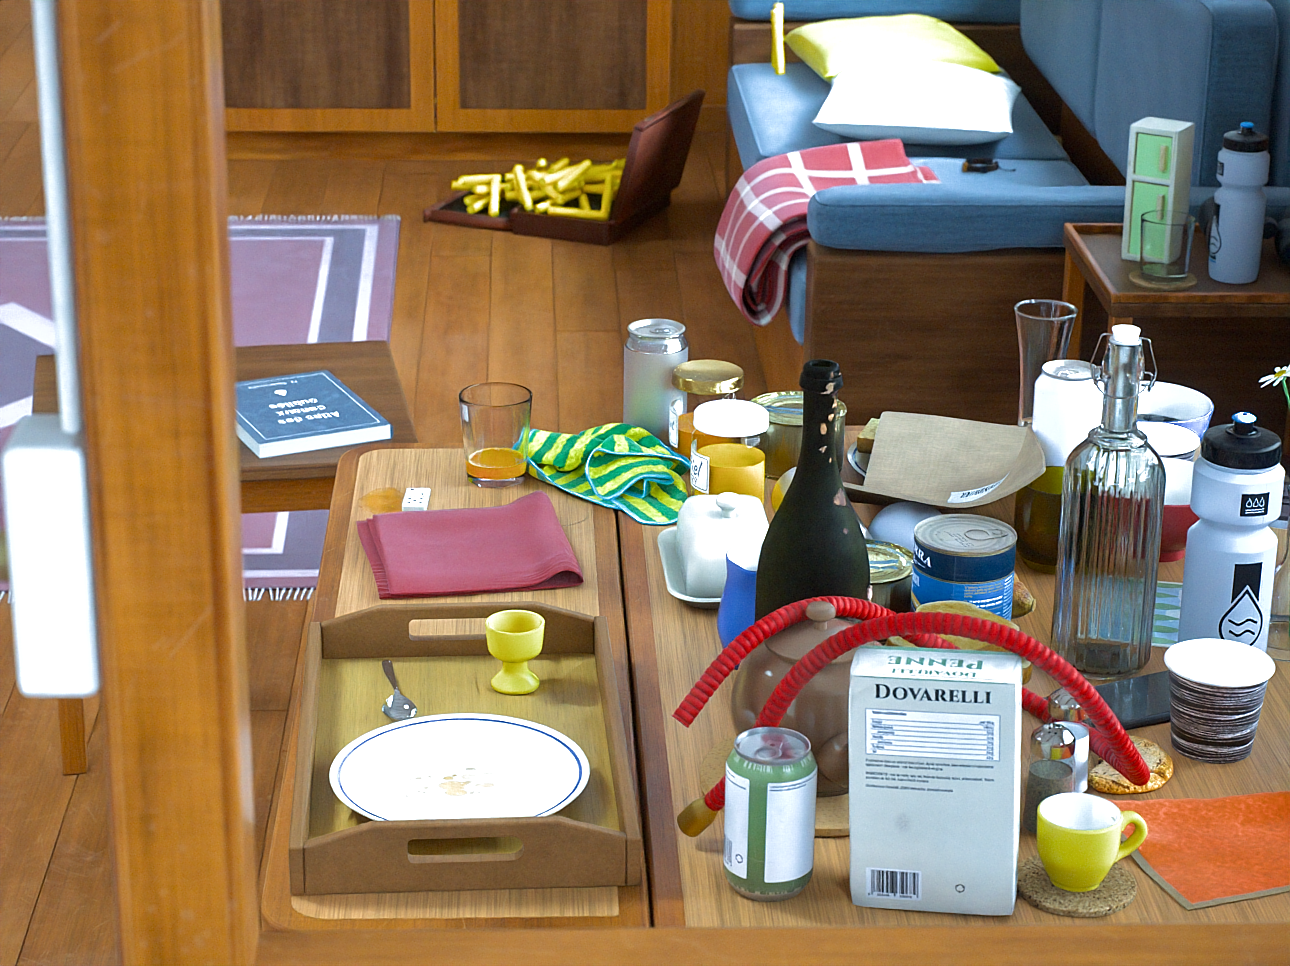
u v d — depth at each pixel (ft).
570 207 20.761
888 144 16.252
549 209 20.409
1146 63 15.583
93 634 3.687
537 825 6.520
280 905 6.504
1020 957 4.041
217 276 3.514
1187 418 9.330
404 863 6.530
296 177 22.057
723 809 6.943
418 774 7.021
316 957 4.015
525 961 4.012
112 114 3.411
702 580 8.128
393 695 7.409
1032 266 14.423
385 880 6.543
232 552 3.671
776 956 4.035
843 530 7.260
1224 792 7.093
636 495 8.938
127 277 3.488
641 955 4.032
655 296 19.196
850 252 14.446
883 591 7.830
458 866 6.544
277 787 12.268
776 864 6.474
